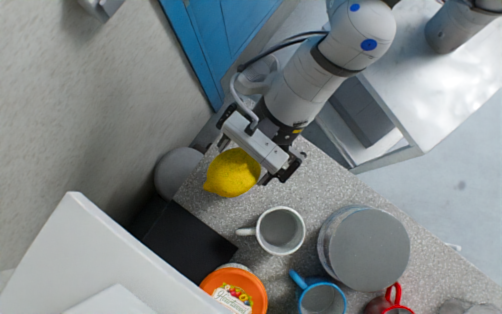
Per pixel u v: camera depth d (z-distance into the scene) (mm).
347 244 675
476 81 879
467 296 761
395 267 670
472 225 1672
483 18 688
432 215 1678
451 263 769
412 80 879
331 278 768
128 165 1199
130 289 280
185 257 769
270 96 552
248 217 781
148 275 281
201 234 774
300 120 552
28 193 755
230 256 769
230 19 1159
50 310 278
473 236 1667
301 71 502
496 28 893
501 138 1712
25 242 868
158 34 836
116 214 1401
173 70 1040
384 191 1690
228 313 289
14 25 460
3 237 758
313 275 754
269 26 1591
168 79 1050
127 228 1669
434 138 865
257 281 662
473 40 889
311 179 788
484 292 761
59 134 733
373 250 673
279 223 773
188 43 977
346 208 780
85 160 908
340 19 427
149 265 282
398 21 894
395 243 674
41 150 707
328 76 489
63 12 530
